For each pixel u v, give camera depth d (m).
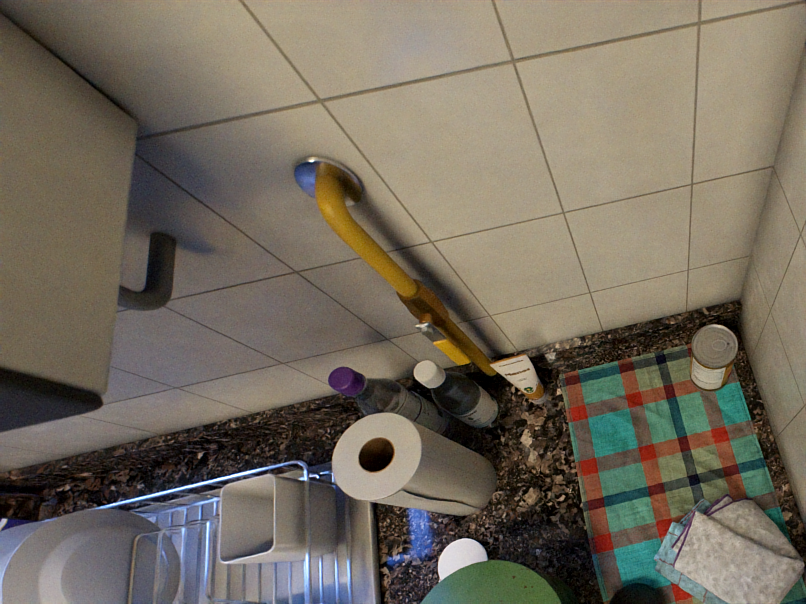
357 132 0.343
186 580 0.681
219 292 0.457
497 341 0.673
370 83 0.315
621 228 0.511
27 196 0.231
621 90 0.363
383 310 0.544
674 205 0.498
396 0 0.276
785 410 0.638
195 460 0.738
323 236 0.424
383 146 0.358
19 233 0.224
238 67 0.288
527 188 0.429
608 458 0.721
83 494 0.727
